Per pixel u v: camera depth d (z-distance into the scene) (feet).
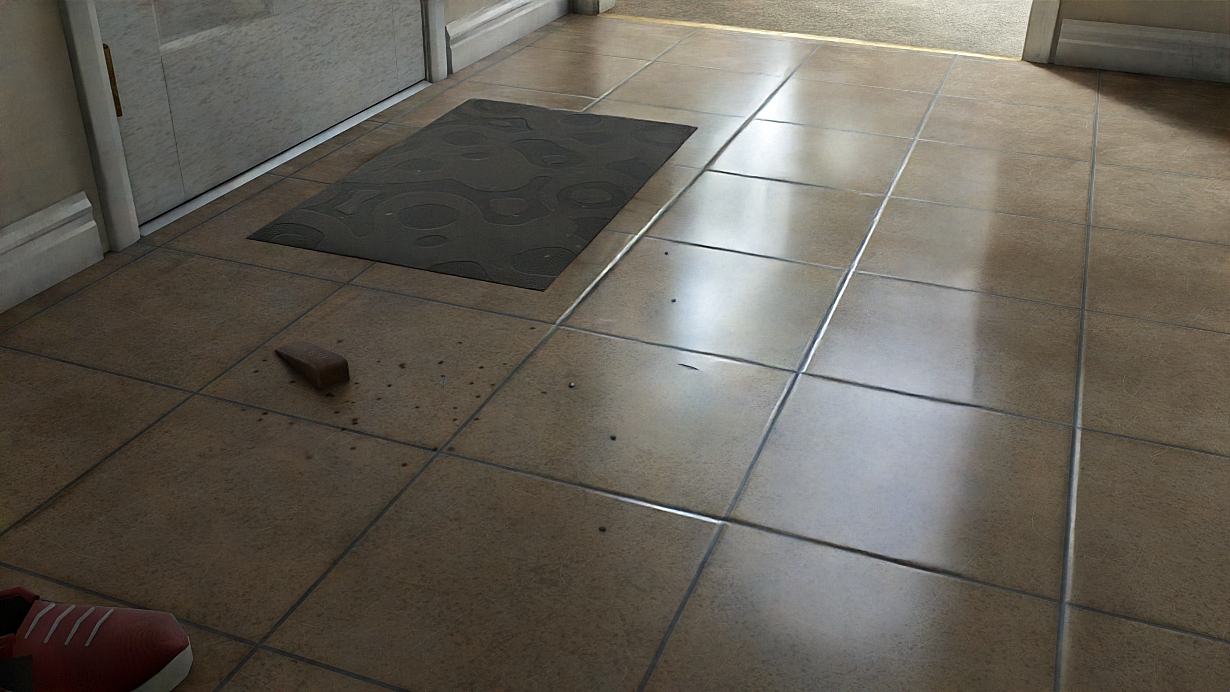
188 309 5.205
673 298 5.349
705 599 3.564
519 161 6.914
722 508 3.971
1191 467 4.235
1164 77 8.834
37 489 4.003
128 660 3.047
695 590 3.599
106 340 4.941
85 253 5.545
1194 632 3.470
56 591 3.548
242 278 5.494
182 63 5.998
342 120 7.467
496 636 3.407
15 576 3.605
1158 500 4.053
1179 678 3.303
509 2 9.314
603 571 3.671
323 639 3.384
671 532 3.851
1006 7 10.866
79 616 3.102
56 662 2.990
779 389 4.675
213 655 3.321
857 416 4.505
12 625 3.179
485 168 6.796
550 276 5.545
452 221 6.090
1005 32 10.007
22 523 3.837
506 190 6.493
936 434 4.402
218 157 6.402
